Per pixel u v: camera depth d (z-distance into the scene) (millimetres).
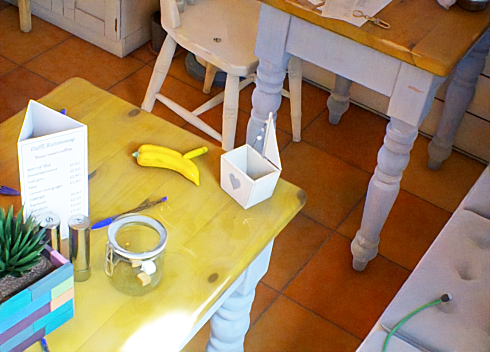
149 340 1170
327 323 2237
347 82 2783
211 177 1448
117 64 3043
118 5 2906
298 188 1453
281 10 1983
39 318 1118
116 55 3084
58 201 1240
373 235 2282
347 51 1989
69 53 3061
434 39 1898
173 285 1252
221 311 1603
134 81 2975
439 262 1703
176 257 1296
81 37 3142
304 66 3067
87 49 3094
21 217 1074
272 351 2146
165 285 1250
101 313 1197
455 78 2546
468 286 1658
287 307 2263
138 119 1547
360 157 2796
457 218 1825
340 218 2557
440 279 1664
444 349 1552
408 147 2065
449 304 1632
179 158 1430
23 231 1100
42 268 1126
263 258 1517
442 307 1634
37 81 2907
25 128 1175
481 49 2448
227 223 1366
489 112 2733
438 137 2700
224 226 1360
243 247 1329
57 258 1117
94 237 1308
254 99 2236
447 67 1824
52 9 3106
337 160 2770
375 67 1970
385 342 1528
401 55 1864
